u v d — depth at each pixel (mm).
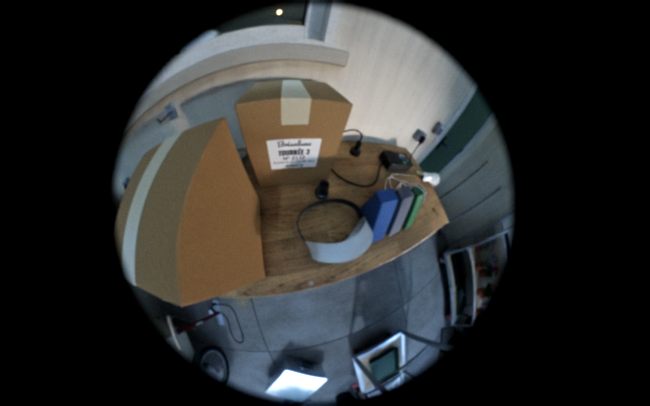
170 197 58
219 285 79
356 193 378
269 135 205
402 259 1149
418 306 862
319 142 243
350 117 405
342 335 738
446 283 983
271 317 772
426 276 1052
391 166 428
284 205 329
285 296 888
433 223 372
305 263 270
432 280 1022
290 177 333
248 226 203
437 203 430
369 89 296
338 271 269
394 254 300
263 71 202
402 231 338
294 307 850
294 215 320
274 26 94
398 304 896
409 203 277
